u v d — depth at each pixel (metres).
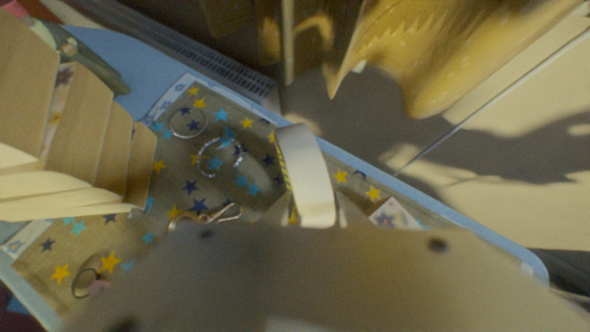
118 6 0.598
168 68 0.336
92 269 0.224
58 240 0.240
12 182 0.156
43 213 0.233
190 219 0.247
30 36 0.156
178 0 0.486
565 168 0.308
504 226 0.508
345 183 0.259
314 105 0.531
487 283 0.055
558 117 0.260
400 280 0.058
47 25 0.229
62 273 0.227
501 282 0.056
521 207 0.424
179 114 0.300
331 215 0.163
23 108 0.140
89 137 0.179
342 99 0.454
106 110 0.201
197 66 0.512
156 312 0.051
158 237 0.240
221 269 0.065
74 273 0.227
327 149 0.279
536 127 0.284
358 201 0.251
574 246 0.432
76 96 0.172
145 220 0.245
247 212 0.248
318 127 0.613
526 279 0.056
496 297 0.051
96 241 0.239
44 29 0.227
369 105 0.424
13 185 0.160
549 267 0.945
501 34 0.159
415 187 0.589
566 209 0.367
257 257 0.070
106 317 0.050
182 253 0.074
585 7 0.162
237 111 0.300
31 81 0.149
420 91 0.249
